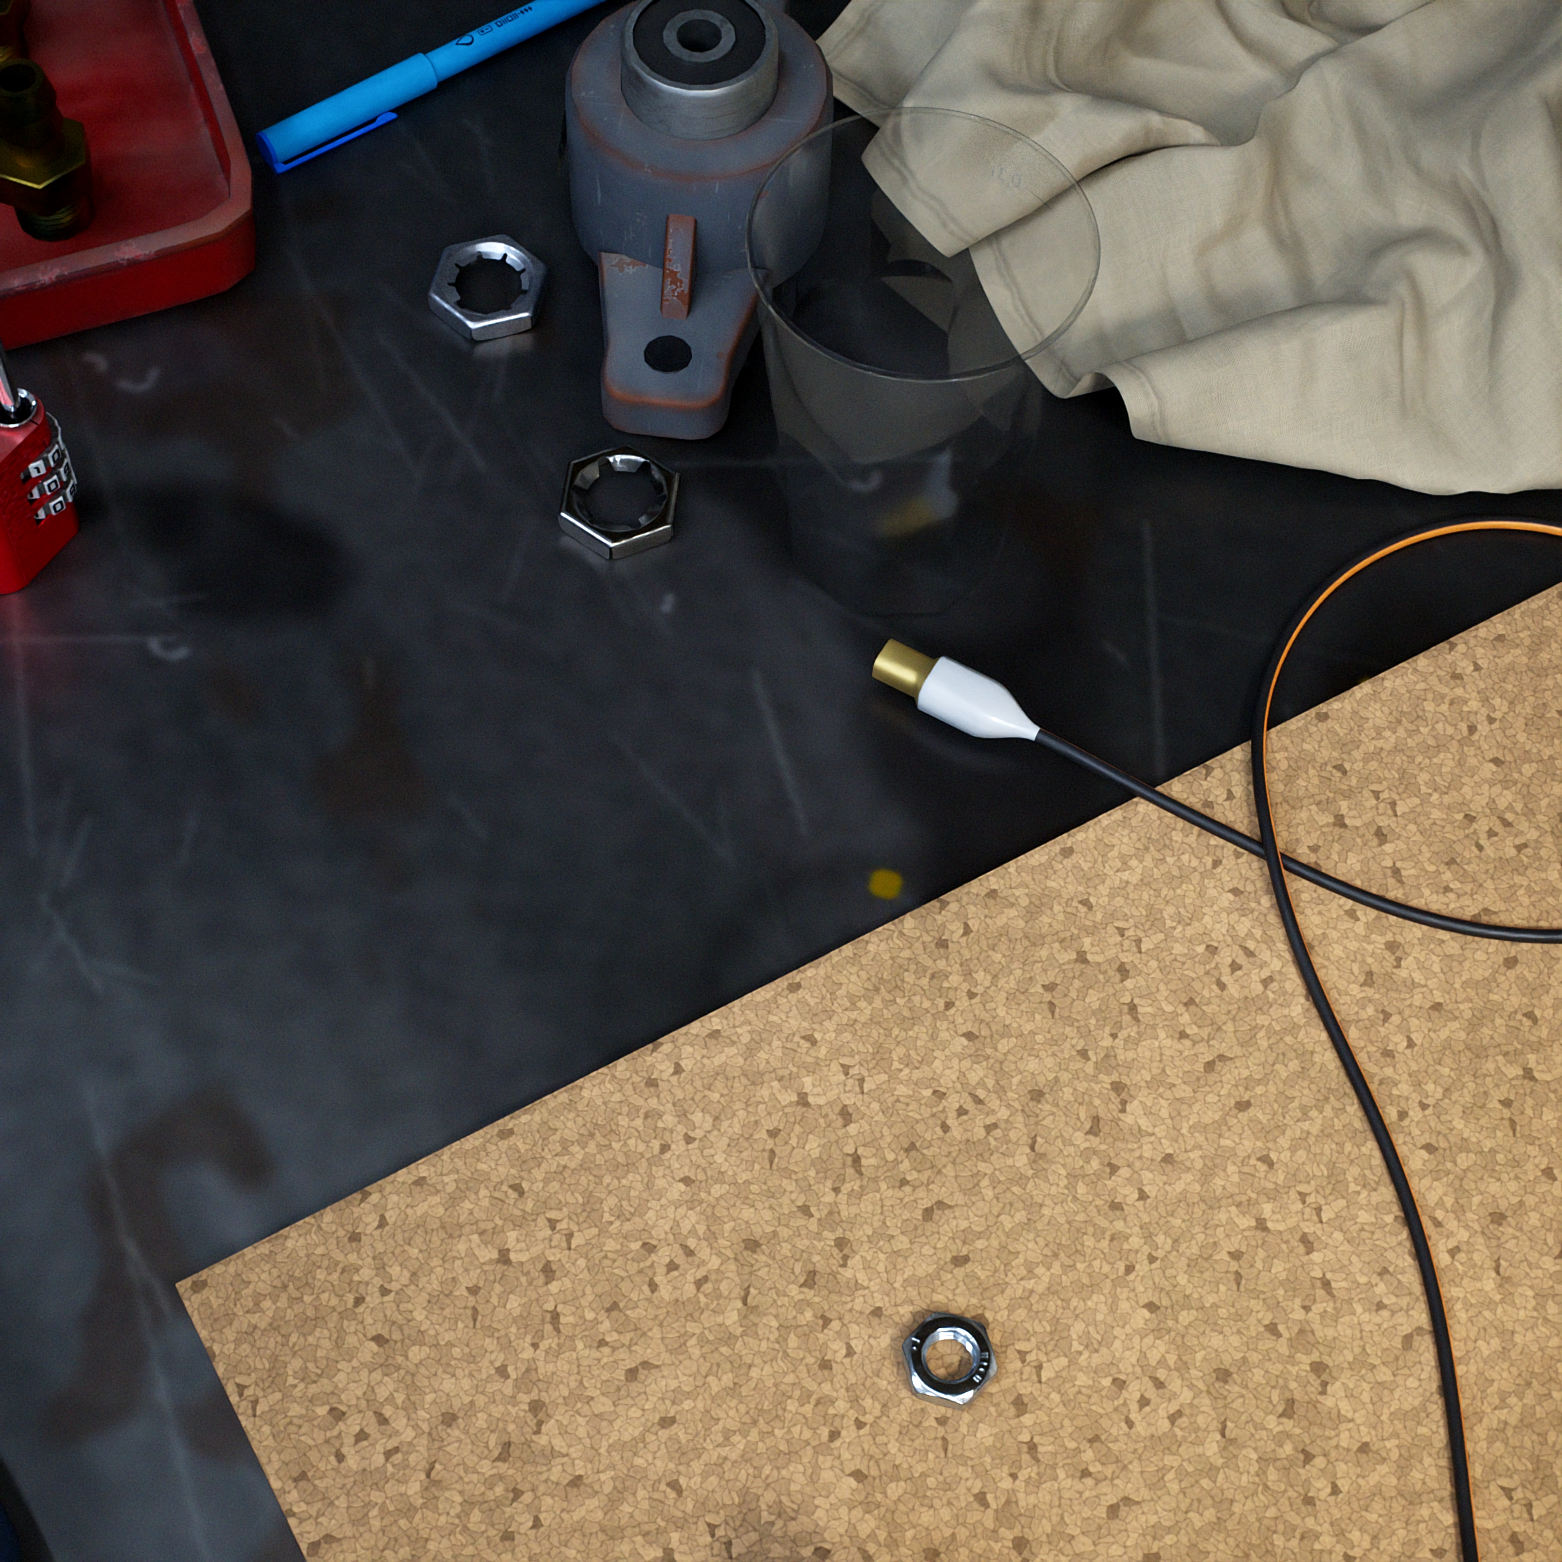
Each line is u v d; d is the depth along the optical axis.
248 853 0.681
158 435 0.745
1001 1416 0.609
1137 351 0.765
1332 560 0.732
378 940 0.670
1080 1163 0.640
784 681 0.710
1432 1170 0.641
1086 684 0.711
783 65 0.749
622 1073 0.649
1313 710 0.703
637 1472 0.602
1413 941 0.671
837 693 0.708
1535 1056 0.656
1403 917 0.671
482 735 0.700
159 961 0.666
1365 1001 0.662
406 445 0.745
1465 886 0.679
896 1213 0.633
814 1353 0.616
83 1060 0.653
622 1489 0.600
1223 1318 0.622
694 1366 0.614
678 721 0.703
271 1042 0.656
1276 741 0.698
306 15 0.825
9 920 0.671
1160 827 0.685
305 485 0.738
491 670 0.710
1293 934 0.665
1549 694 0.707
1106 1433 0.608
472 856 0.682
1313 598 0.721
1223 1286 0.626
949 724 0.699
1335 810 0.689
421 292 0.772
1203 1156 0.641
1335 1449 0.607
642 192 0.735
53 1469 0.604
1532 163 0.738
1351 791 0.692
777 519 0.735
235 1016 0.659
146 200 0.782
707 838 0.686
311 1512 0.596
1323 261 0.781
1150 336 0.767
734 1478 0.601
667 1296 0.622
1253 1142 0.643
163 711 0.702
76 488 0.736
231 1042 0.656
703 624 0.718
